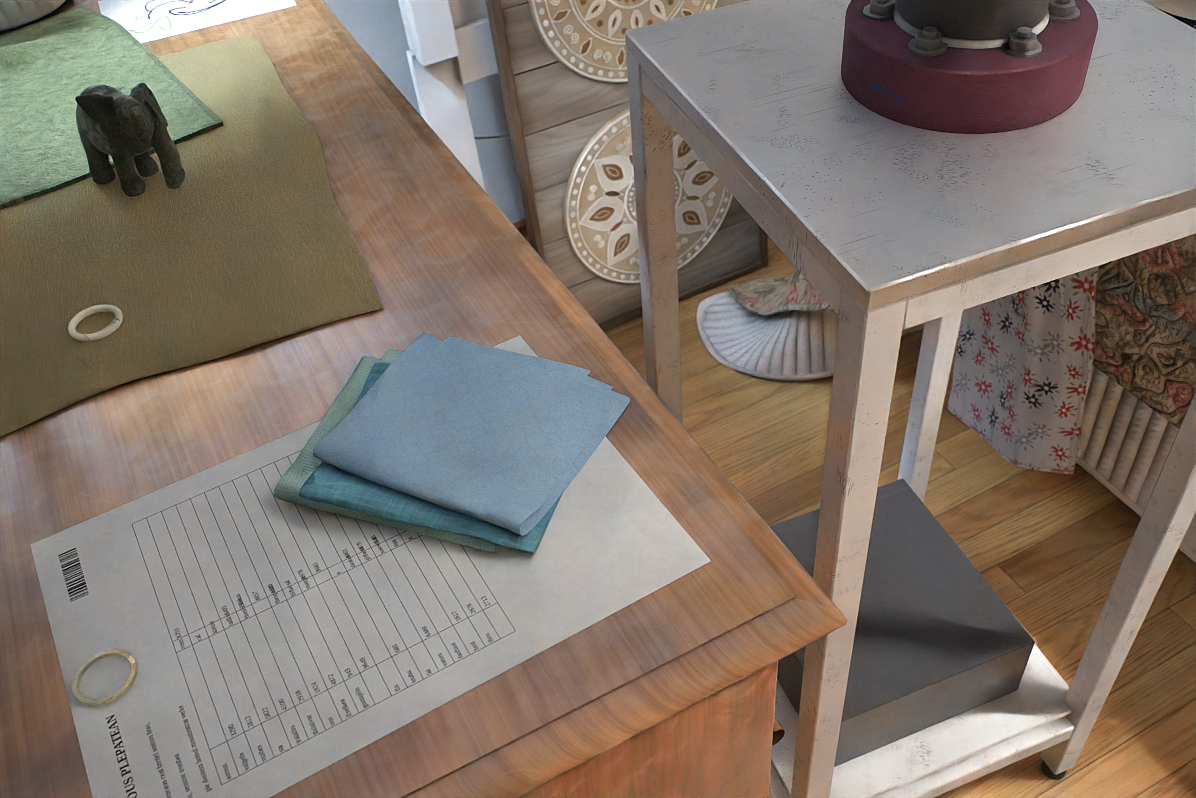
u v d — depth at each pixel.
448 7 1.545
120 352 0.688
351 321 0.698
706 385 1.856
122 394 0.664
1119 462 1.517
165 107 0.911
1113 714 1.371
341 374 0.662
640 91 0.891
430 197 0.795
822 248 0.663
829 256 0.657
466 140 1.705
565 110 1.703
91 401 0.661
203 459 0.618
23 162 0.862
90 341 0.700
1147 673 1.408
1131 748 1.338
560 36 1.625
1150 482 1.476
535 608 0.528
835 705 0.957
